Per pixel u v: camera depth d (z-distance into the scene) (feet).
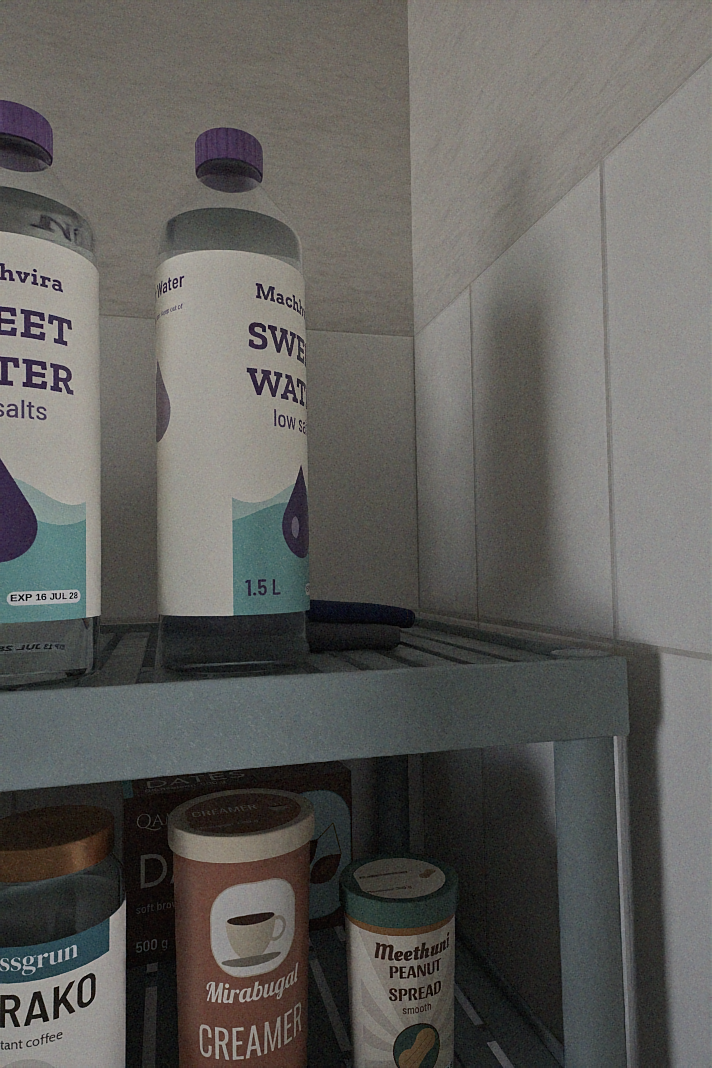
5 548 1.193
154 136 2.394
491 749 2.004
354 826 2.461
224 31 2.470
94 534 1.324
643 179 1.358
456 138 2.215
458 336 2.207
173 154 2.407
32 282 1.230
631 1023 1.415
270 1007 1.338
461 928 1.978
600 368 1.491
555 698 1.235
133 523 2.321
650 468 1.340
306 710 1.124
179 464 1.297
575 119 1.580
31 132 1.321
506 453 1.902
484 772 2.049
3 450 1.198
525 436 1.801
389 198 2.597
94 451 1.332
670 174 1.287
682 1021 1.276
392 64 2.623
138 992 1.756
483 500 2.041
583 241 1.550
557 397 1.654
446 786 2.329
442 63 2.323
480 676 1.201
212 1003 1.325
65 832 1.314
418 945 1.376
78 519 1.277
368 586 2.512
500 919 1.961
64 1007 1.229
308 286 2.505
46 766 1.026
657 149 1.320
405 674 1.168
